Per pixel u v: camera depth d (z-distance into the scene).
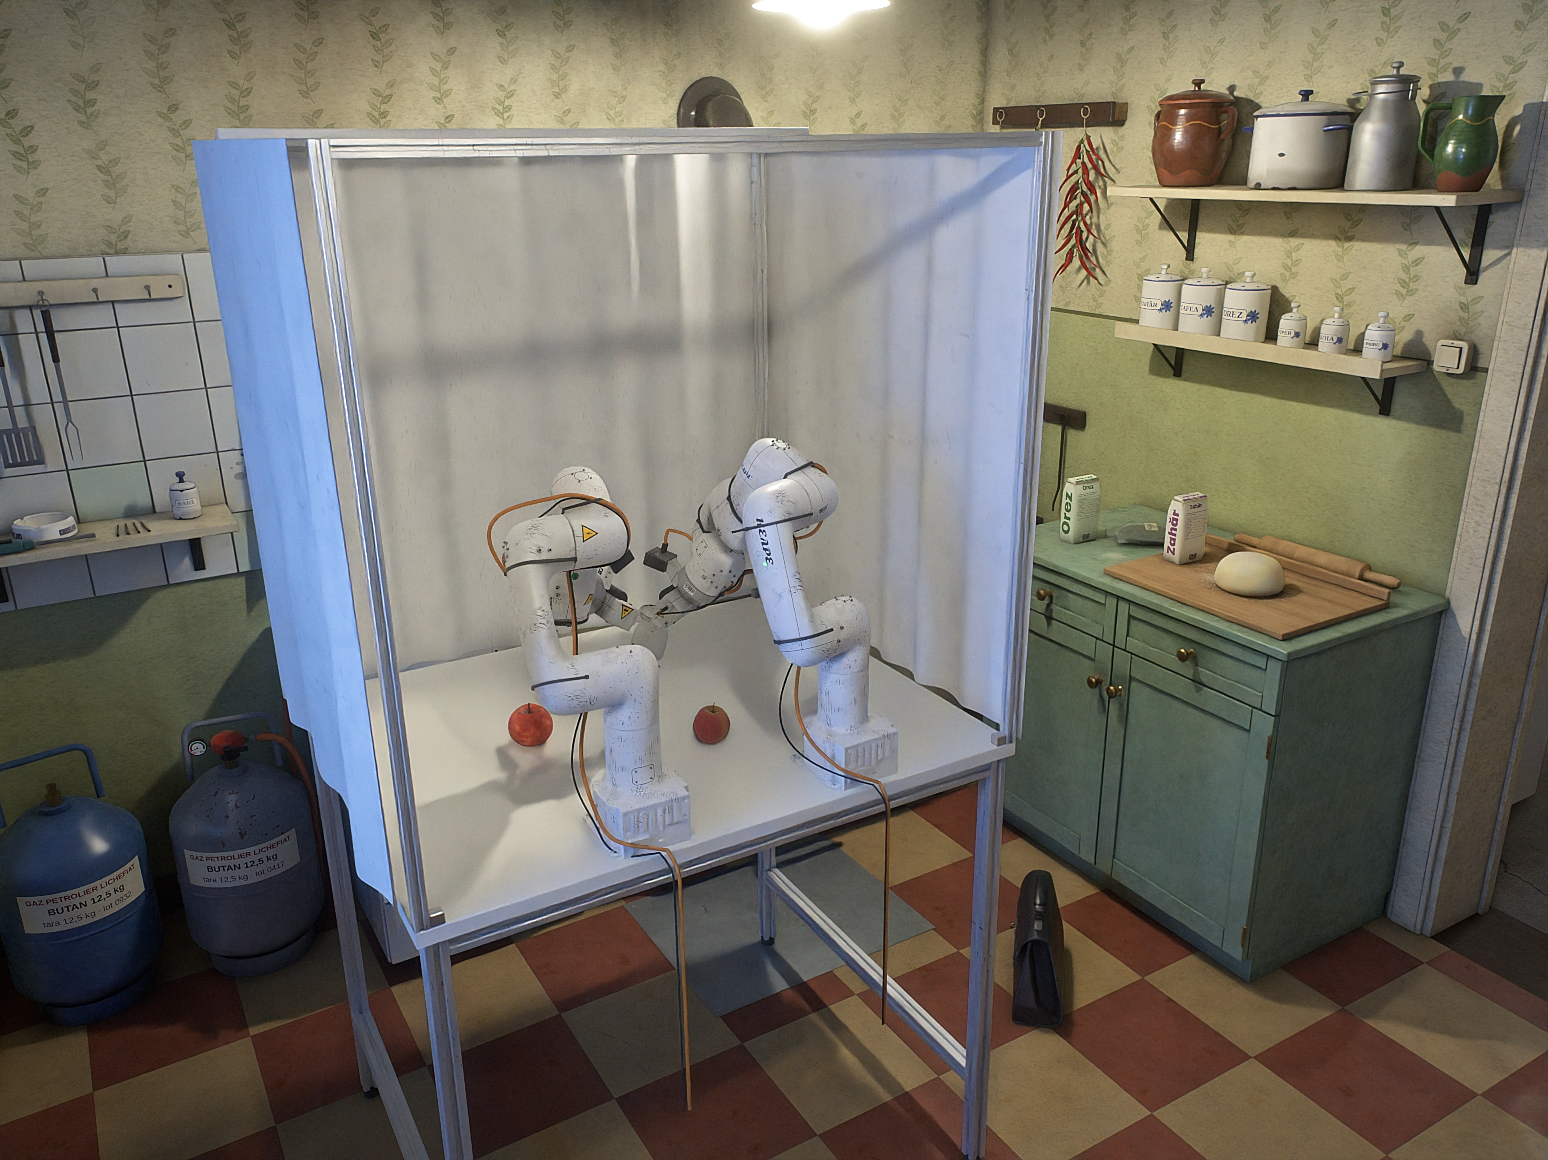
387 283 2.123
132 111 2.619
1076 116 3.342
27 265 2.592
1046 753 3.200
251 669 3.078
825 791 1.872
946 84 3.652
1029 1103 2.469
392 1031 2.694
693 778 1.916
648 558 2.048
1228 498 3.225
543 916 1.655
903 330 2.107
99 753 2.950
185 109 2.667
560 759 1.981
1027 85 3.573
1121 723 2.930
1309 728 2.621
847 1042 2.638
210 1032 2.705
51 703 2.865
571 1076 2.555
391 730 1.454
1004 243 1.848
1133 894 3.080
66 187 2.597
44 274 2.611
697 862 1.771
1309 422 2.978
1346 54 2.736
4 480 2.680
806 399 2.433
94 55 2.559
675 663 2.339
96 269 2.656
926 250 2.019
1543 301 2.466
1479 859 2.983
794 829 1.849
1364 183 2.561
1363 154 2.550
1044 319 1.801
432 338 2.194
